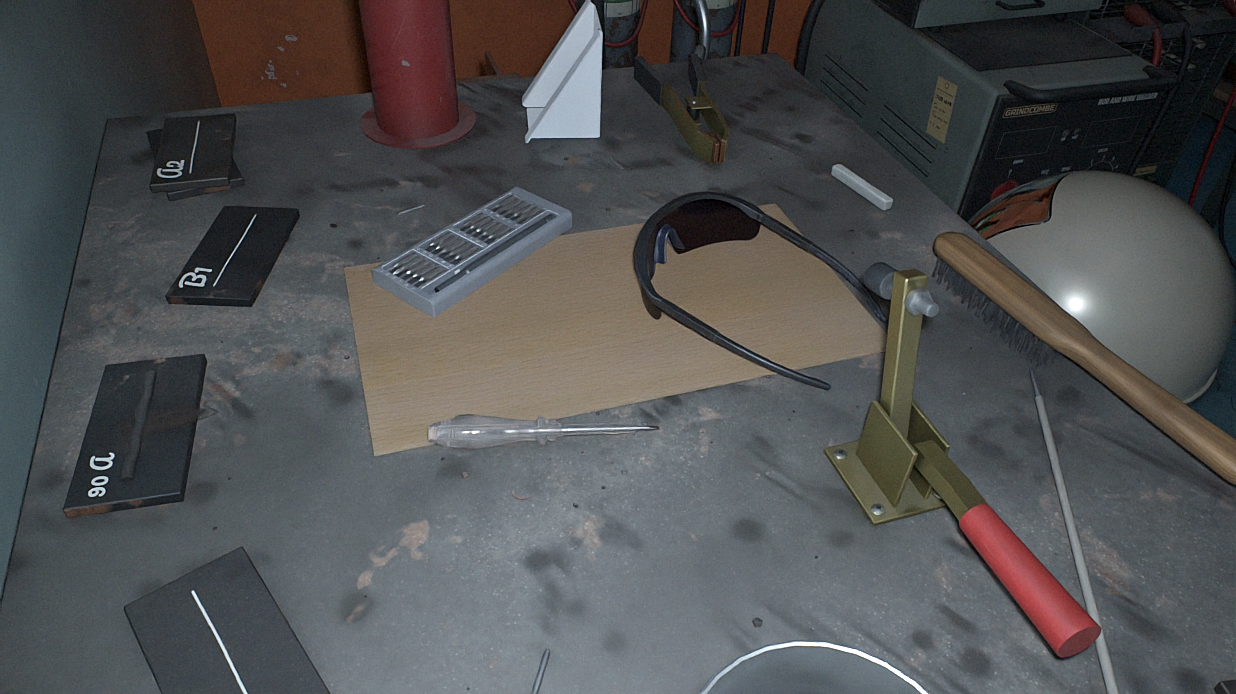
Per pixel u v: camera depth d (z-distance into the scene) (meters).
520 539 0.483
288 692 0.404
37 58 0.723
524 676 0.423
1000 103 1.508
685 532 0.491
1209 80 2.165
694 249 0.698
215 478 0.507
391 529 0.485
